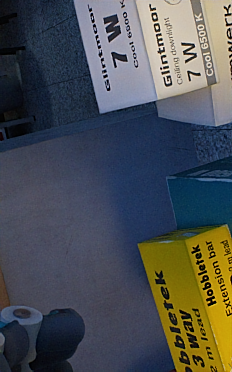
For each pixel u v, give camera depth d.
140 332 2.146
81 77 2.984
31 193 1.924
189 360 0.553
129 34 0.437
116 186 2.063
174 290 0.542
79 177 1.997
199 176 0.550
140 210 2.112
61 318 0.114
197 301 0.508
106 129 2.031
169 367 2.213
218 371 0.508
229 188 0.502
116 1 0.441
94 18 0.481
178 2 0.430
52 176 1.953
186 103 0.500
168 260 0.537
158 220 2.149
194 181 0.551
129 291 2.114
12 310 0.112
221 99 0.469
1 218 1.885
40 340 0.110
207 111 0.475
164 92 0.426
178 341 0.564
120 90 0.474
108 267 2.070
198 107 0.485
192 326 0.529
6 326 0.105
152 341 2.172
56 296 1.988
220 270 0.509
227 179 0.502
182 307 0.537
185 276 0.515
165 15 0.426
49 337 0.111
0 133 3.772
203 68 0.441
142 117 2.091
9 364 0.101
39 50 3.431
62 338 0.112
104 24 0.469
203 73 0.441
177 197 0.587
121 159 2.064
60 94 3.315
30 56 3.602
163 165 2.143
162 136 2.133
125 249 2.095
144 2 0.419
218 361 0.503
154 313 2.168
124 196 2.079
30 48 3.563
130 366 2.137
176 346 0.571
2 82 3.893
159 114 0.549
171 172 2.160
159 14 0.424
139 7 0.418
